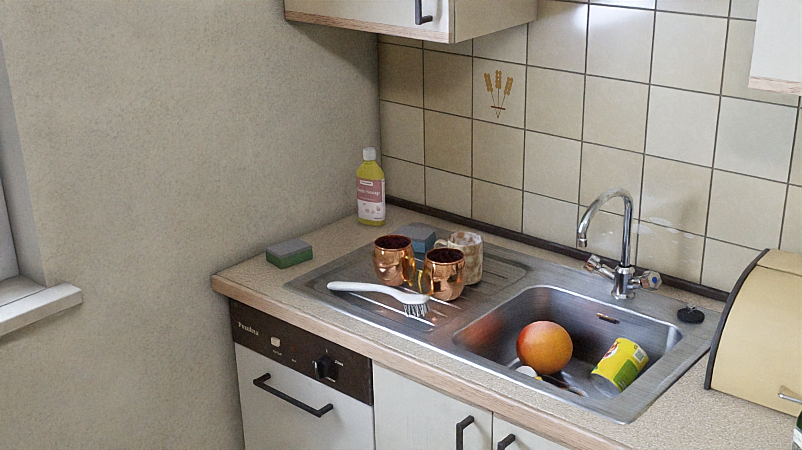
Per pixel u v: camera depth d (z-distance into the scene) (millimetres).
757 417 1606
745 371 1638
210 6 2003
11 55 1696
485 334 1979
